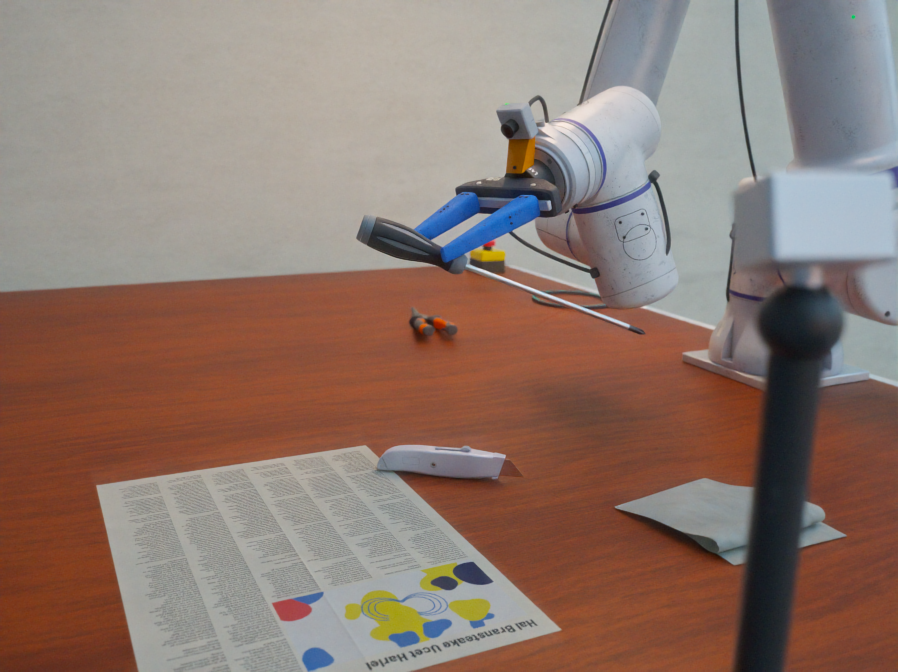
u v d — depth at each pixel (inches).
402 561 29.99
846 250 10.50
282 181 85.88
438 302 72.67
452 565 29.79
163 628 25.80
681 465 38.97
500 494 35.56
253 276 86.78
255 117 83.40
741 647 12.31
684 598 28.03
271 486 35.85
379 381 50.50
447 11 89.15
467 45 90.90
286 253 87.68
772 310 11.05
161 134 80.17
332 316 66.76
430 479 36.90
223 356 55.08
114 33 76.66
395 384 50.00
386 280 82.07
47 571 28.89
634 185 40.09
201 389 48.37
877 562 30.61
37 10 73.79
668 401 47.93
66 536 31.30
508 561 30.16
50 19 74.35
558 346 59.20
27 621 26.03
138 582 28.30
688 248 109.47
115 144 78.71
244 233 85.44
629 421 44.59
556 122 38.75
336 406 45.98
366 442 40.96
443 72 90.45
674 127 104.41
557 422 44.22
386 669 24.09
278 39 82.69
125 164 79.44
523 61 94.03
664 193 105.97
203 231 83.73
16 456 38.46
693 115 105.20
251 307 69.33
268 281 80.38
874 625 26.73
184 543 30.94
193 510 33.53
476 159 94.27
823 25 40.30
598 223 40.71
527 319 67.09
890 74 41.30
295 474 37.10
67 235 78.71
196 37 79.58
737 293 52.40
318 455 39.24
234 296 73.41
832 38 40.37
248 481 36.29
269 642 25.22
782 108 110.85
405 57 88.36
